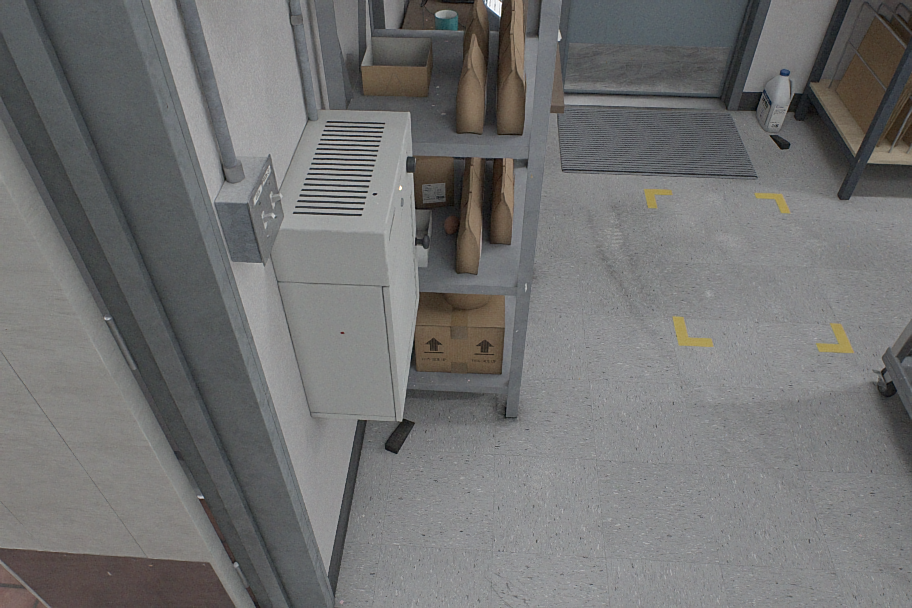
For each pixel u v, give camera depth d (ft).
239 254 3.191
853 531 6.238
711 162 10.385
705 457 6.800
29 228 2.609
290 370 4.300
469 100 4.806
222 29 2.994
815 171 10.263
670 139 10.842
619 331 7.996
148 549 4.583
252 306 3.545
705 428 7.042
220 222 3.067
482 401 7.298
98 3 2.132
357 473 6.694
